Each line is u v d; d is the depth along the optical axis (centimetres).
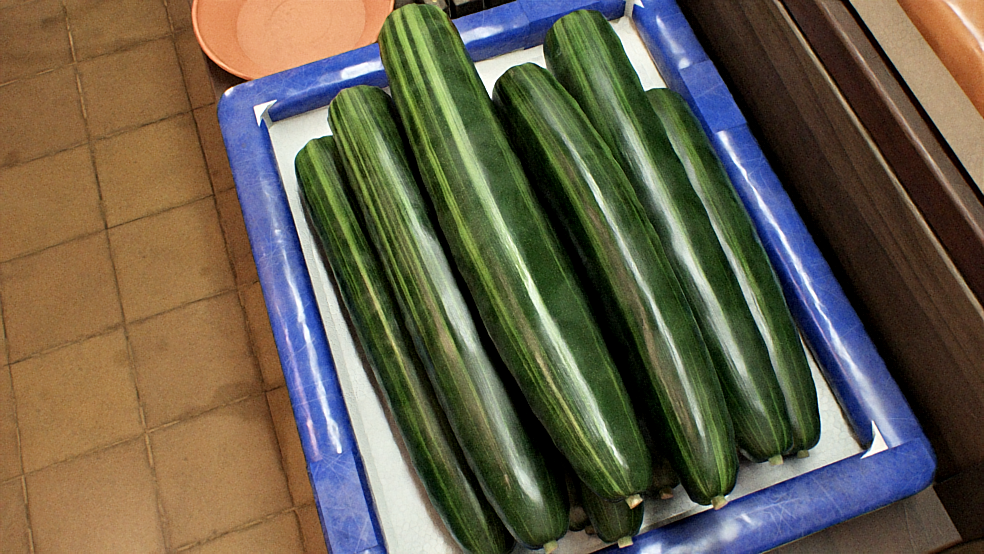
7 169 165.3
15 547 135.4
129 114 169.4
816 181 47.6
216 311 150.8
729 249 44.8
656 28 53.3
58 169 164.7
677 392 36.1
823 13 42.2
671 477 40.7
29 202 161.9
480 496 40.6
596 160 41.0
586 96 46.1
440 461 41.3
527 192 39.3
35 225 159.8
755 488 43.8
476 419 37.8
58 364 148.0
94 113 169.9
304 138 54.1
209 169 163.2
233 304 151.2
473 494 40.6
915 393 45.1
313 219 48.5
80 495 138.4
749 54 50.2
